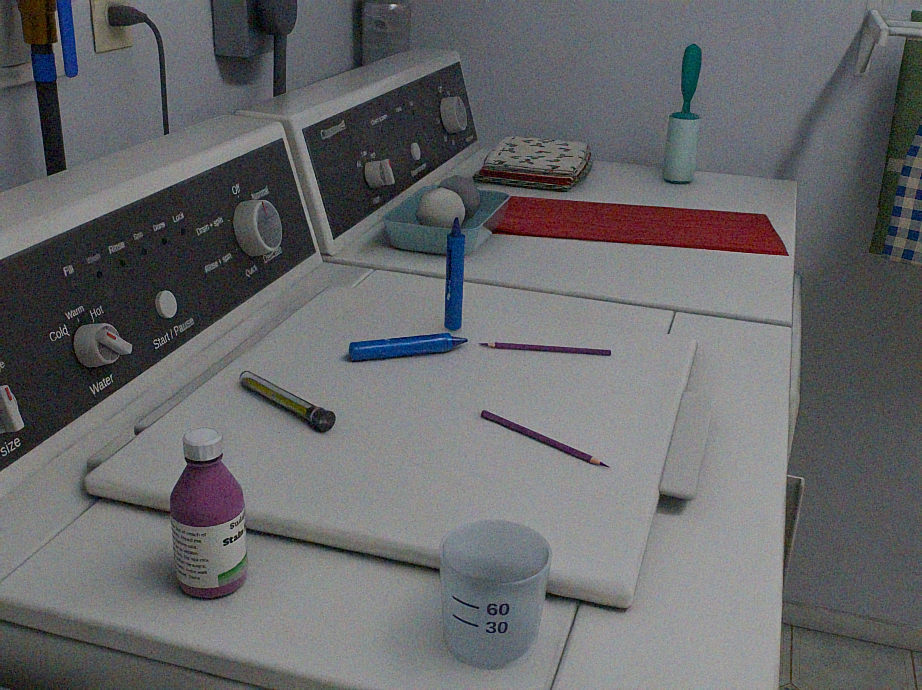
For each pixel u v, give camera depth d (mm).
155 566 699
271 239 1116
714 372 1025
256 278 1129
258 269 1135
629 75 1810
